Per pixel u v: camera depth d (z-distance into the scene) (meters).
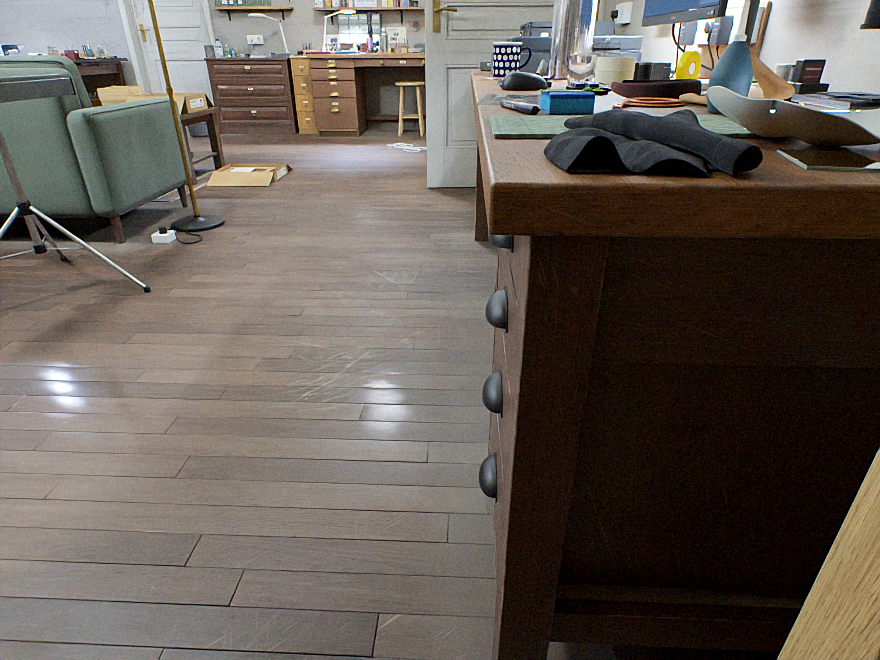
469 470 1.179
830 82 1.129
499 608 0.671
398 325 1.798
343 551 0.990
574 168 0.419
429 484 1.142
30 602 0.902
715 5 1.097
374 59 5.276
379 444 1.258
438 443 1.260
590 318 0.461
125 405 1.401
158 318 1.854
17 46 5.600
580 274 0.443
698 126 0.442
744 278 0.459
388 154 4.706
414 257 2.382
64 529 1.039
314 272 2.228
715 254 0.451
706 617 0.671
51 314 1.886
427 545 1.001
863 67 1.036
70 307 1.937
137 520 1.058
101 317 1.863
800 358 0.492
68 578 0.942
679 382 0.561
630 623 0.679
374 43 5.409
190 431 1.304
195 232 2.724
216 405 1.399
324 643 0.837
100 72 5.571
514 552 0.600
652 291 0.469
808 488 0.618
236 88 5.658
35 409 1.387
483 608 0.888
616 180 0.387
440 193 3.431
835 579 0.373
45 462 1.209
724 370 0.551
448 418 1.345
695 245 0.448
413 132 5.937
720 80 0.742
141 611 0.886
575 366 0.484
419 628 0.859
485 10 3.100
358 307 1.925
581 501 0.645
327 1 5.499
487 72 2.115
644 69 1.284
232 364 1.580
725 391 0.563
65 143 2.317
